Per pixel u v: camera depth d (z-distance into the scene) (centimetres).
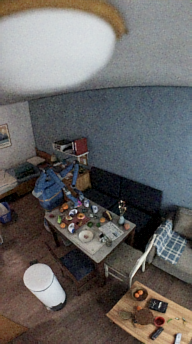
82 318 145.3
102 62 24.7
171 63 53.6
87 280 196.9
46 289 132.2
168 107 187.4
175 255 178.3
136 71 80.2
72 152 326.4
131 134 245.6
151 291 141.5
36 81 21.8
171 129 196.6
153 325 105.5
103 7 14.6
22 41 14.6
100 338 120.6
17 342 104.6
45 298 138.5
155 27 22.6
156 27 22.5
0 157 442.3
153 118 208.9
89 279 181.5
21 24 12.9
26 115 469.0
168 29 22.6
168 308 119.4
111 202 296.5
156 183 245.9
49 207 260.3
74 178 264.3
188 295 155.4
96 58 22.1
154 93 192.6
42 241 265.3
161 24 20.9
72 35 16.3
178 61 48.7
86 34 17.2
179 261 170.3
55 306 153.7
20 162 499.9
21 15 12.2
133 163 264.6
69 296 173.8
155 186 249.4
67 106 329.5
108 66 65.4
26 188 409.7
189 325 95.9
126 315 118.1
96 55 21.4
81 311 154.2
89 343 114.8
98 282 184.4
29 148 511.8
